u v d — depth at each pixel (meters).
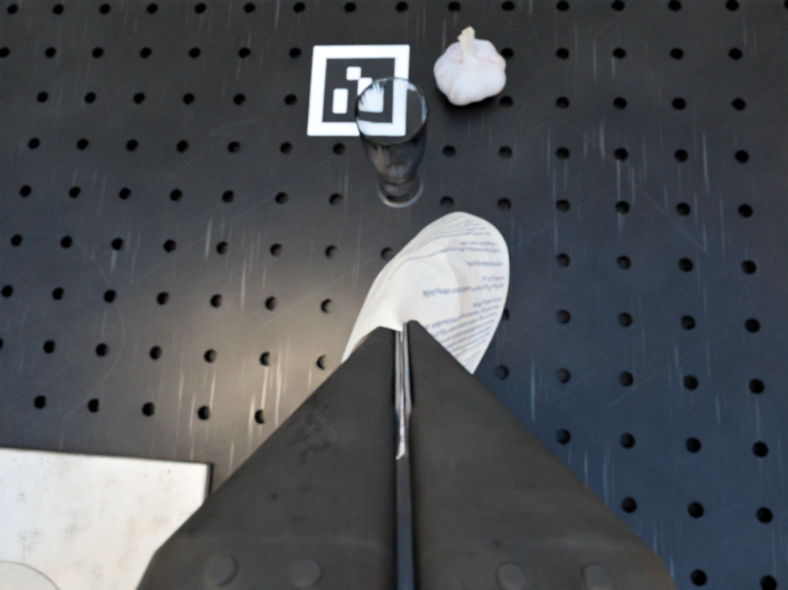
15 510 0.414
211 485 0.416
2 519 0.414
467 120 0.452
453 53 0.421
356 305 0.432
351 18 0.479
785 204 0.418
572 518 0.080
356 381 0.118
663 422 0.397
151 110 0.479
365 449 0.096
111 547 0.403
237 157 0.464
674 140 0.435
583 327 0.414
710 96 0.439
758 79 0.438
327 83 0.469
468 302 0.242
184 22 0.492
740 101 0.439
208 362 0.434
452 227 0.296
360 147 0.456
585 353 0.411
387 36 0.473
